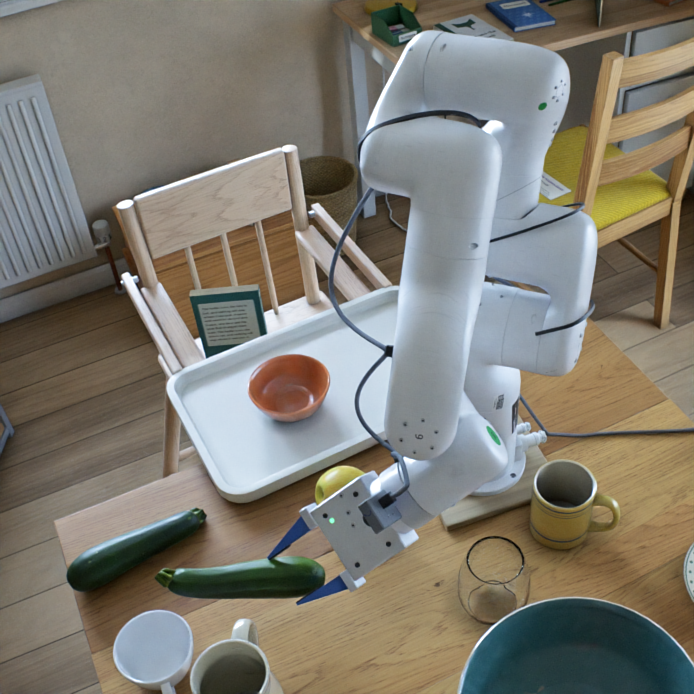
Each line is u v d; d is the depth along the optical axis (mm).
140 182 2655
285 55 2618
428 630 1098
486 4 2454
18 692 1827
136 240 1537
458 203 859
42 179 2421
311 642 1093
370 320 1496
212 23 2452
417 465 976
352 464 1295
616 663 1020
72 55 2323
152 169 2647
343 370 1414
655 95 2607
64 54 2311
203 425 1343
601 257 2801
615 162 2019
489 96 897
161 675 1059
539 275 1002
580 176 2026
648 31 2439
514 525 1206
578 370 1411
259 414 1354
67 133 2452
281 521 1227
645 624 992
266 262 1713
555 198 2260
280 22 2545
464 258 881
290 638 1098
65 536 1220
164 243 1573
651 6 2445
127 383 2488
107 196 2632
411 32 2302
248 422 1343
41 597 1997
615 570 1147
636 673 1007
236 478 1267
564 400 1366
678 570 1141
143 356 2565
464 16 2361
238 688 1037
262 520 1230
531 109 899
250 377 1340
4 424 2320
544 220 990
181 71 2498
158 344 1447
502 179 977
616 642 1018
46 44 2272
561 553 1170
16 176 2379
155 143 2600
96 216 2655
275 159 1587
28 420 2401
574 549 1173
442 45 914
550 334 1018
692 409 2327
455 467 956
